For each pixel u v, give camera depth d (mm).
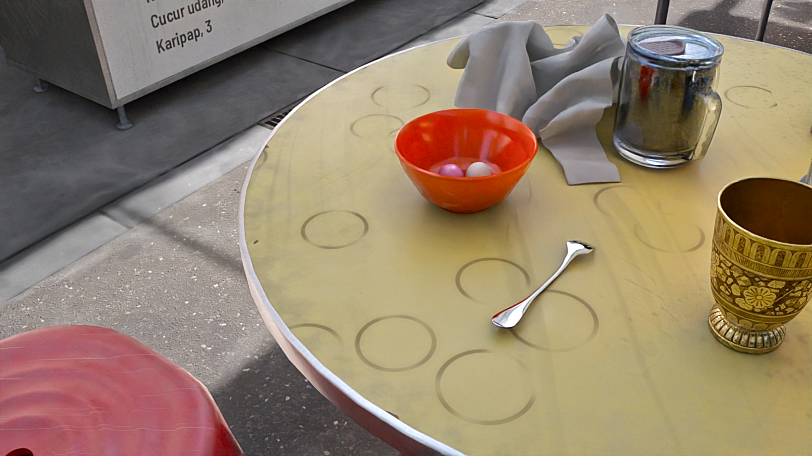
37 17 2361
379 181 764
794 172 755
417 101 904
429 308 610
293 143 832
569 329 585
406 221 707
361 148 818
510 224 698
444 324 594
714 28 2987
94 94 2372
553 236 682
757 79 926
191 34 2483
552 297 616
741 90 903
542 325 590
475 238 683
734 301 533
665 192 733
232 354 1619
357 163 794
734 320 548
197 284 1810
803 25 2990
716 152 790
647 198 726
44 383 618
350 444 1420
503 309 606
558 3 3256
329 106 901
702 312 596
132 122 2490
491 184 659
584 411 520
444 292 625
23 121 2523
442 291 626
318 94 927
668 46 729
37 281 1841
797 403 519
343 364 563
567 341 575
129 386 612
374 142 828
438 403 530
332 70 2768
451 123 757
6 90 2725
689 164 773
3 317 1735
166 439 568
